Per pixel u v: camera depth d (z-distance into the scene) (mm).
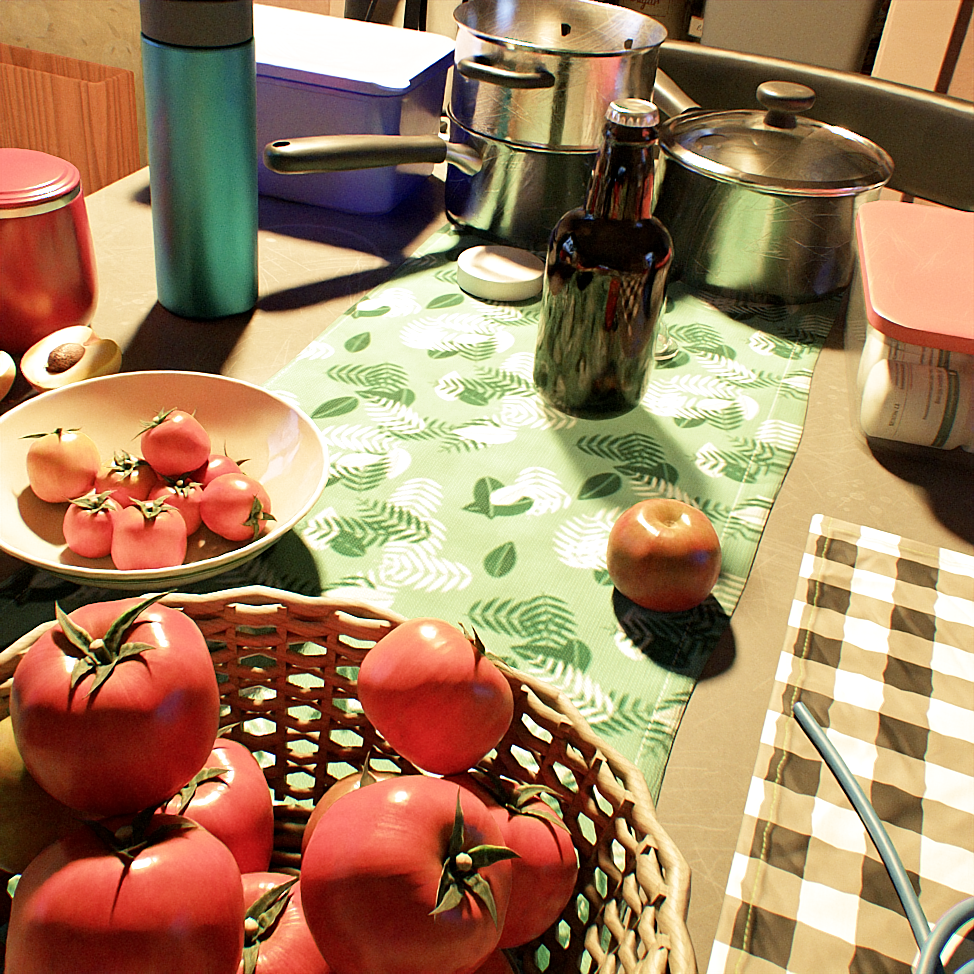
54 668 320
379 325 766
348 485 611
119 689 314
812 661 525
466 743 352
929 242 729
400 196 965
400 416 673
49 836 344
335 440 647
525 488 622
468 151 865
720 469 652
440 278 835
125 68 2122
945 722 500
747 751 478
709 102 1076
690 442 674
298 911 343
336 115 943
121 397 600
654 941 319
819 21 1771
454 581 552
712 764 470
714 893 419
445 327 771
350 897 289
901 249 716
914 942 408
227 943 303
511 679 392
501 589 550
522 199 866
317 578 546
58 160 690
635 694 499
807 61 1807
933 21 1562
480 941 296
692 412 703
